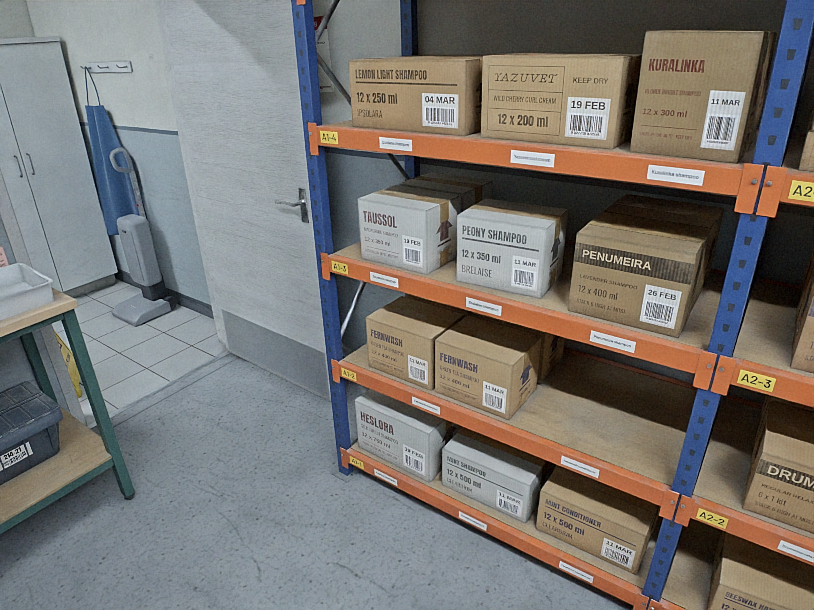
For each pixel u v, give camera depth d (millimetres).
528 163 1294
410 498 2149
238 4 2114
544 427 1657
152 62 2966
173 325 3514
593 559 1709
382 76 1493
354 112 1595
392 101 1505
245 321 2944
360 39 2133
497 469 1840
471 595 1761
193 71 2441
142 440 2494
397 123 1523
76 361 1880
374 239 1738
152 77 3016
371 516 2072
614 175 1188
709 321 1360
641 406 1734
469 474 1914
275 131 2249
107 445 2031
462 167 2084
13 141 3318
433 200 1668
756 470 1285
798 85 938
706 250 1380
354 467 2309
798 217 1504
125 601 1755
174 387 2879
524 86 1284
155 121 3154
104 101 3406
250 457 2382
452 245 1751
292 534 2001
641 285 1291
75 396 2499
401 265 1712
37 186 3496
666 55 1082
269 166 2354
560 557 1720
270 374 2973
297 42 1564
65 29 3375
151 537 1994
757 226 1061
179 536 1998
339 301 2788
